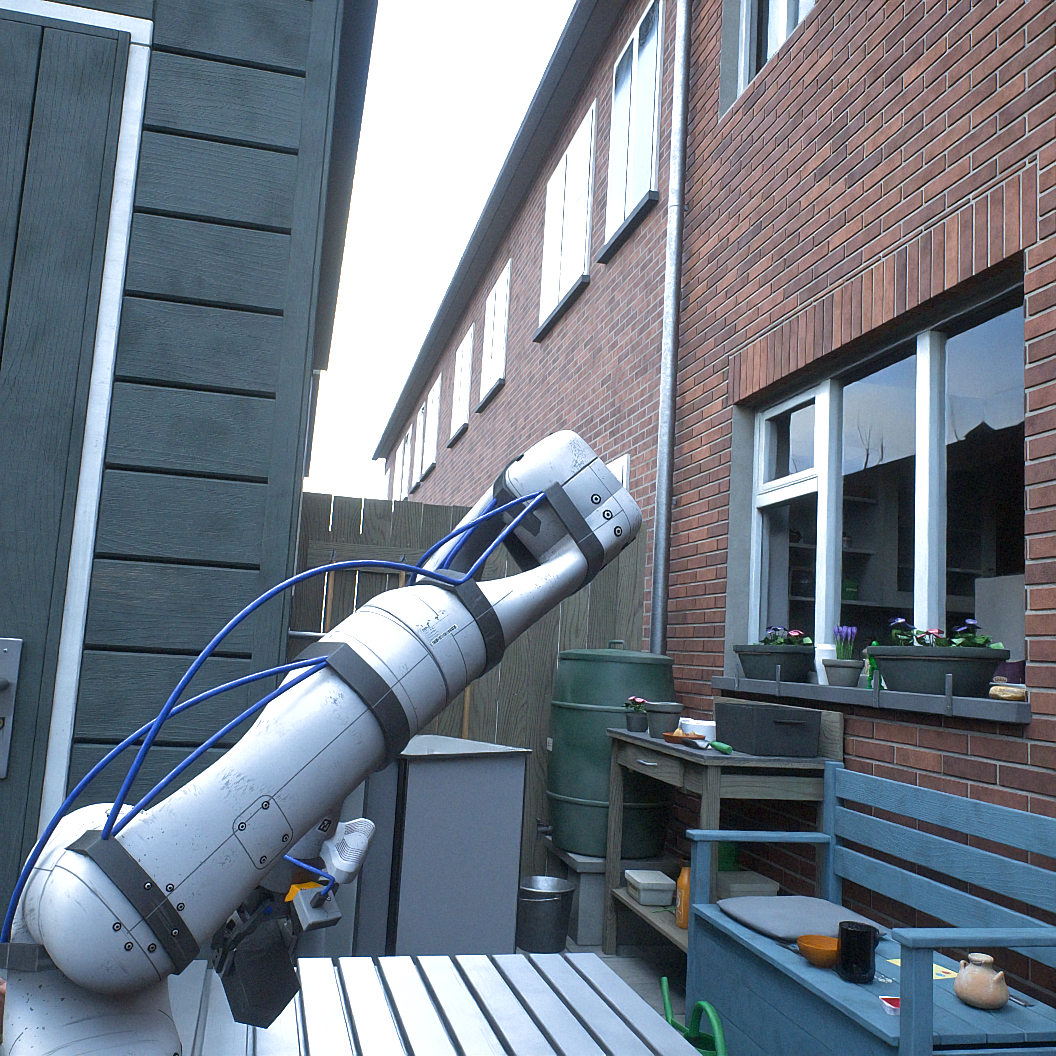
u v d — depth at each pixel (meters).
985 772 2.546
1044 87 2.552
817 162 3.713
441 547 0.841
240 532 1.521
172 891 0.541
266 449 1.544
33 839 1.402
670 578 4.805
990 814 2.381
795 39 3.982
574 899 4.032
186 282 1.544
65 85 1.524
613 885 3.886
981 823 2.408
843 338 3.419
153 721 0.562
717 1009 2.733
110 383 1.499
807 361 3.655
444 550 0.831
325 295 3.571
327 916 0.953
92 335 1.494
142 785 1.451
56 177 1.507
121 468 1.510
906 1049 1.913
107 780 1.441
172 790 1.460
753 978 2.547
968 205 2.823
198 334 1.539
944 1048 2.474
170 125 1.564
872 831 2.844
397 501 4.542
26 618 1.431
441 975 1.341
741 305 4.273
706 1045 2.548
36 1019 0.557
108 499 1.483
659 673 4.182
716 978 2.754
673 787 4.228
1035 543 2.443
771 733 3.172
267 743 0.593
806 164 3.798
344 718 0.618
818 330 3.594
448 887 2.518
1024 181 2.596
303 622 4.389
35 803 1.408
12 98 1.504
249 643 1.507
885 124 3.286
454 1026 1.162
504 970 1.378
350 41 2.055
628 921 4.006
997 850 2.480
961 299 2.958
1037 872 2.219
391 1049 1.085
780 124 4.051
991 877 2.359
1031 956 2.215
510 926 2.665
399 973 1.339
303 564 4.416
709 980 2.796
